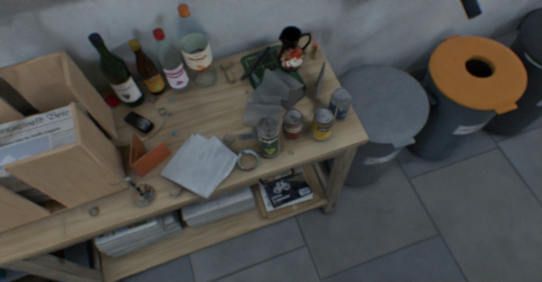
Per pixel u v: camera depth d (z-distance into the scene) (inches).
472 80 63.11
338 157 55.76
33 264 48.13
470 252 74.56
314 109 49.94
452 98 62.66
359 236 76.41
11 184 40.22
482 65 72.20
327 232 76.92
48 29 42.23
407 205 79.21
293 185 71.61
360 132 48.12
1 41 41.44
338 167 57.45
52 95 44.18
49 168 36.17
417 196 80.20
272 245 75.95
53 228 43.30
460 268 73.33
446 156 81.97
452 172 82.43
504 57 65.52
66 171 37.59
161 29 43.22
